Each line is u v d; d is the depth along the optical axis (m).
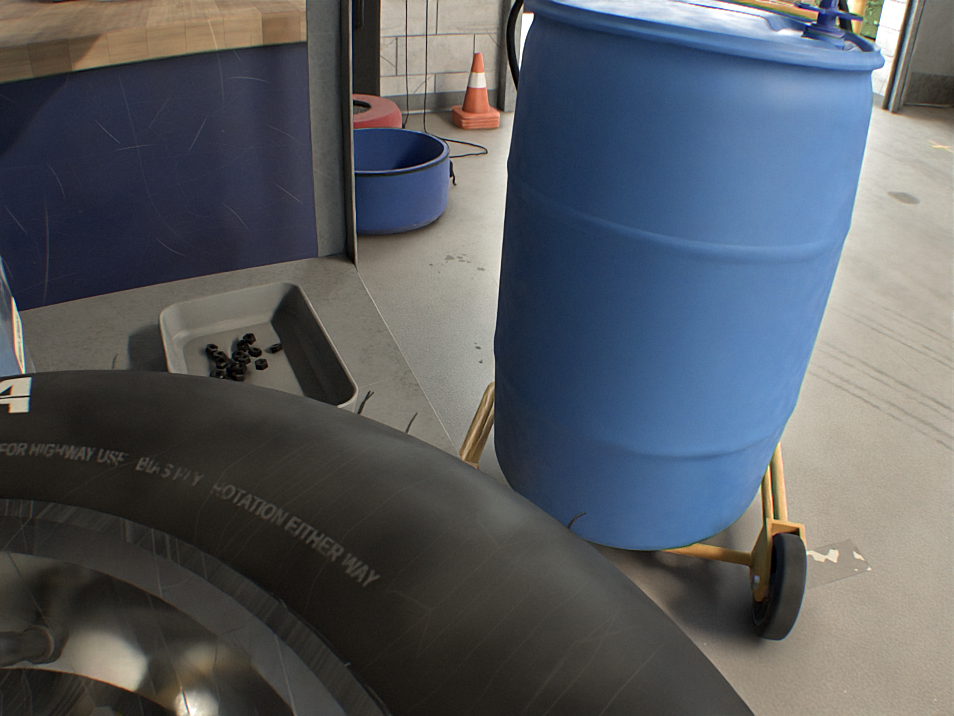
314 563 0.187
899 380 1.836
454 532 0.194
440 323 1.929
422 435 0.544
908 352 1.960
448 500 0.206
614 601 0.182
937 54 4.903
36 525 0.190
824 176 0.838
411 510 0.199
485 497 0.210
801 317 0.967
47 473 0.206
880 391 1.788
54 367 0.586
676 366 0.963
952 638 1.155
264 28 0.759
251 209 0.894
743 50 0.728
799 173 0.819
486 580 0.181
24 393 0.230
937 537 1.364
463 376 1.741
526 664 0.162
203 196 0.858
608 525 1.161
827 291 1.002
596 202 0.887
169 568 0.184
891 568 1.296
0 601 0.195
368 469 0.212
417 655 0.166
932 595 1.239
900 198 3.100
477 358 1.806
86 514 0.194
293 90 0.830
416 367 1.761
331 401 0.563
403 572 0.182
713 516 1.165
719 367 0.963
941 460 1.568
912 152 3.852
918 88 5.026
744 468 1.116
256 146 0.851
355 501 0.201
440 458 0.228
